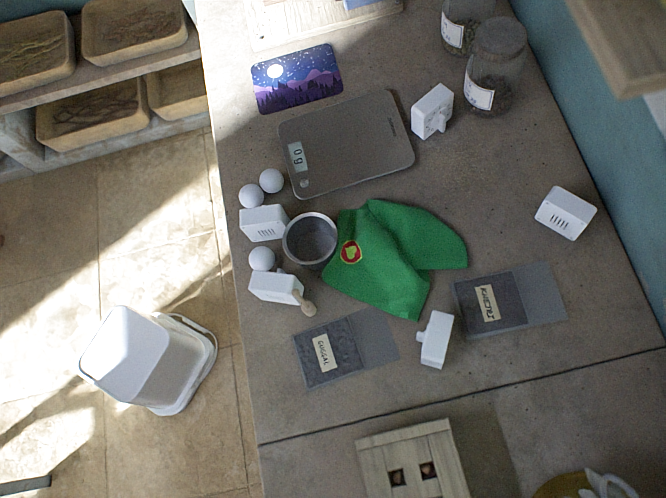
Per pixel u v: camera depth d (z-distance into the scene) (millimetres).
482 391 726
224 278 1753
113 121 1866
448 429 616
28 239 1927
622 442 659
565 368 702
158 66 1634
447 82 896
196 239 1823
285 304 792
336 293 787
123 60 1628
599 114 726
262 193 840
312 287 796
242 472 1520
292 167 858
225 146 914
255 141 909
